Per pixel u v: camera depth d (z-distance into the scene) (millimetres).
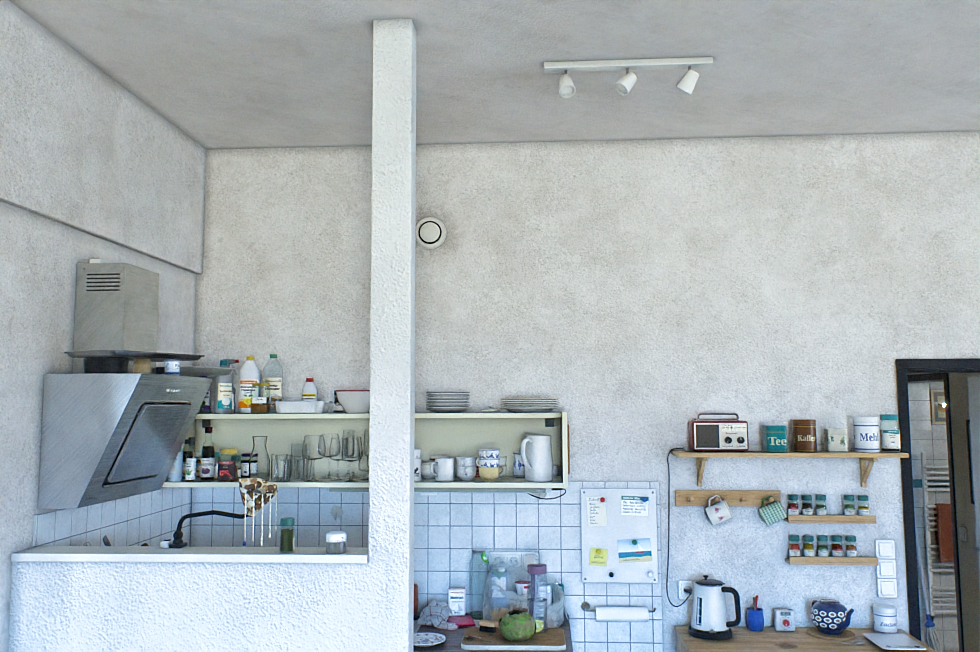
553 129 3817
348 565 2571
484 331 3934
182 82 3251
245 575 2588
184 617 2588
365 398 3735
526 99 3441
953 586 6333
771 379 3833
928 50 2986
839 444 3614
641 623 3763
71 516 2948
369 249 4004
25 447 2705
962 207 3851
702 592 3568
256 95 3388
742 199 3917
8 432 2620
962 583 5270
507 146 4009
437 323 3952
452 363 3930
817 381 3820
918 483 6508
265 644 2565
